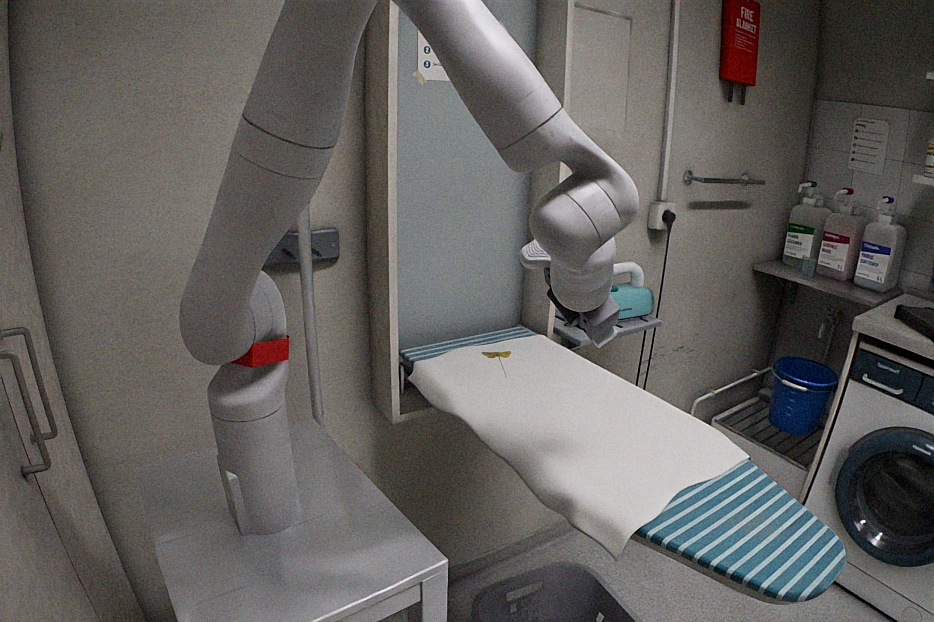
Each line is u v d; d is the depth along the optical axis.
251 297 0.552
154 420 0.997
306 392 1.158
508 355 1.173
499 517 1.630
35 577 0.498
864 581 1.411
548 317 1.298
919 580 1.239
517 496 1.639
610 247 0.544
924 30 1.410
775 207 1.920
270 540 0.634
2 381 0.554
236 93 0.889
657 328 1.732
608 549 0.675
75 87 0.741
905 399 1.274
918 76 1.481
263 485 0.618
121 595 0.923
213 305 0.512
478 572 1.666
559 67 1.106
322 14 0.382
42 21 0.673
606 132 1.355
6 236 0.640
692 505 0.700
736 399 2.223
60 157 0.766
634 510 0.690
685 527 0.658
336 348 1.163
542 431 0.885
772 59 1.646
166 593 1.122
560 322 1.377
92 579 0.748
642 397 0.996
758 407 2.262
